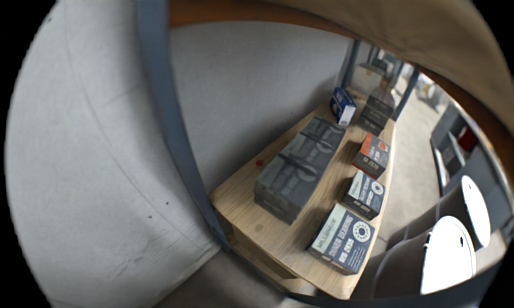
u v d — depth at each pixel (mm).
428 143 1988
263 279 766
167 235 425
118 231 254
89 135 145
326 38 556
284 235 383
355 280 297
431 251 237
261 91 443
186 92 264
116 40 113
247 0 173
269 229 392
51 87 57
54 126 82
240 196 449
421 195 1219
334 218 358
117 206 236
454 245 223
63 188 117
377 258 492
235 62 311
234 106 392
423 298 73
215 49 255
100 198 195
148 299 487
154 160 279
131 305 374
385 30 156
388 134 758
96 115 144
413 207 1120
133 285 356
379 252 865
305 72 585
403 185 1301
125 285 316
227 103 367
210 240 730
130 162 233
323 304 293
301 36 425
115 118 175
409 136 1995
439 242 249
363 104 971
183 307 575
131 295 359
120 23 101
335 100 776
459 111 1098
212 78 292
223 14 166
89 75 107
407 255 311
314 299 361
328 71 783
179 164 261
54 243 85
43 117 59
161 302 559
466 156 906
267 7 207
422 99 3878
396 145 1756
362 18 145
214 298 654
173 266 551
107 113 159
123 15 96
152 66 140
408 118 2500
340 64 894
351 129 731
